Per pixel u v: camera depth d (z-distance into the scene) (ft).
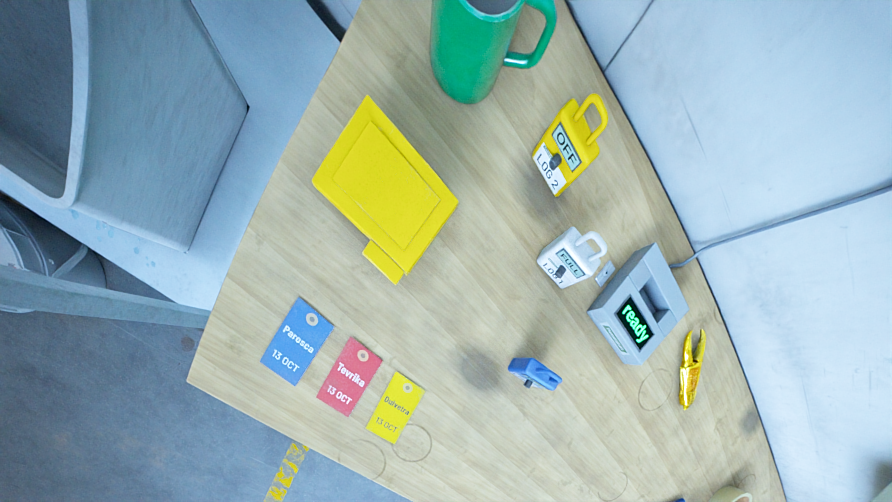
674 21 0.660
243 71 1.235
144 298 1.181
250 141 1.390
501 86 0.818
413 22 0.693
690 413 1.753
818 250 0.907
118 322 2.627
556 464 1.700
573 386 1.467
